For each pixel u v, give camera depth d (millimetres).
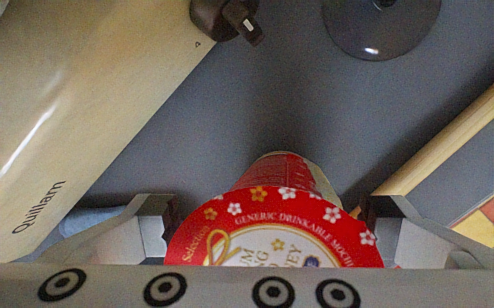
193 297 55
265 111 189
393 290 55
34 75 117
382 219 94
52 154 140
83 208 212
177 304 53
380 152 186
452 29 168
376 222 94
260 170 133
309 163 166
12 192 141
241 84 188
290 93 185
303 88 184
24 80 117
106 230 88
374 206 100
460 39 168
